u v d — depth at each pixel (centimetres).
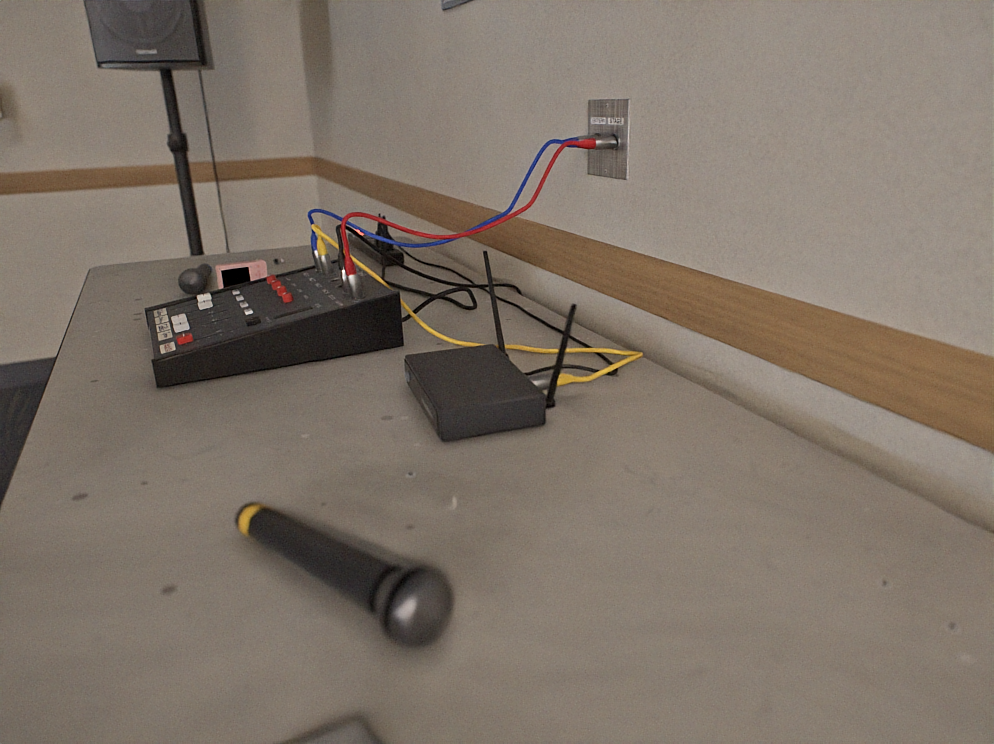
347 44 246.4
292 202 334.1
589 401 88.3
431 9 171.8
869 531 60.9
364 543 61.3
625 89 107.1
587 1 112.5
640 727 42.8
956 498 69.7
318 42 285.8
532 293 146.8
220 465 75.4
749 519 63.1
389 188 226.2
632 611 52.3
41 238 299.2
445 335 114.6
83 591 56.5
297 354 102.5
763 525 62.2
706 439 77.8
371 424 83.8
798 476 69.8
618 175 111.6
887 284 72.7
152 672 48.2
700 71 92.1
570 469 72.4
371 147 240.1
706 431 79.6
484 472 72.3
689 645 49.0
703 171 94.5
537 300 145.2
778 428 79.8
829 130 76.0
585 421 82.9
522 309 125.8
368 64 227.4
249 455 77.3
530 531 62.3
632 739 42.0
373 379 97.4
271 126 321.2
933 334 69.1
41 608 54.7
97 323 126.6
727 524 62.5
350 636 50.7
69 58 285.4
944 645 48.4
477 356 92.1
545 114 130.1
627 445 77.0
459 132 168.4
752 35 83.4
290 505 67.5
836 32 73.4
